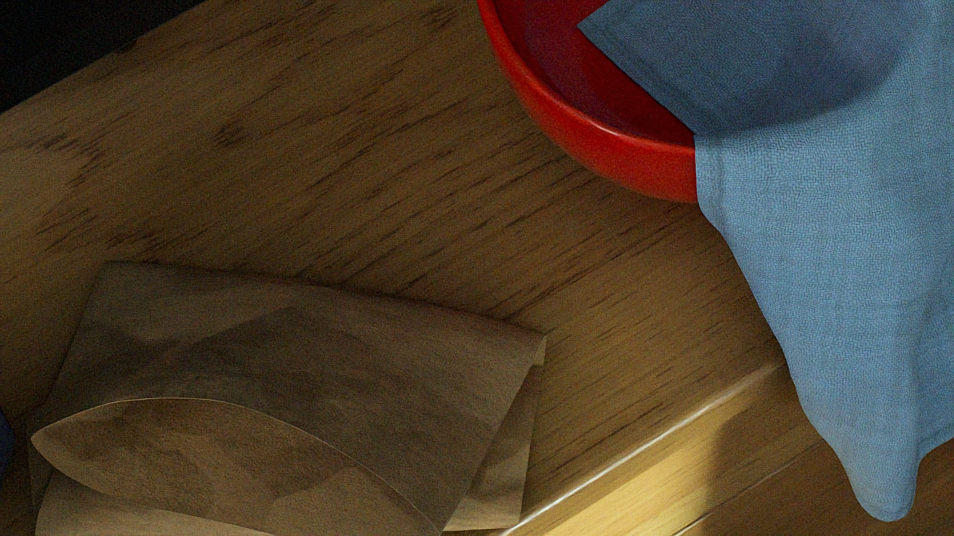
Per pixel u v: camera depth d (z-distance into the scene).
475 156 0.801
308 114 0.811
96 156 0.806
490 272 0.780
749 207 0.707
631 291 0.775
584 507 0.759
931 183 0.721
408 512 0.723
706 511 0.896
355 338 0.731
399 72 0.818
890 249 0.716
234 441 0.745
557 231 0.786
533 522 0.742
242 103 0.814
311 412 0.697
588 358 0.764
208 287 0.752
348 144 0.805
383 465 0.694
